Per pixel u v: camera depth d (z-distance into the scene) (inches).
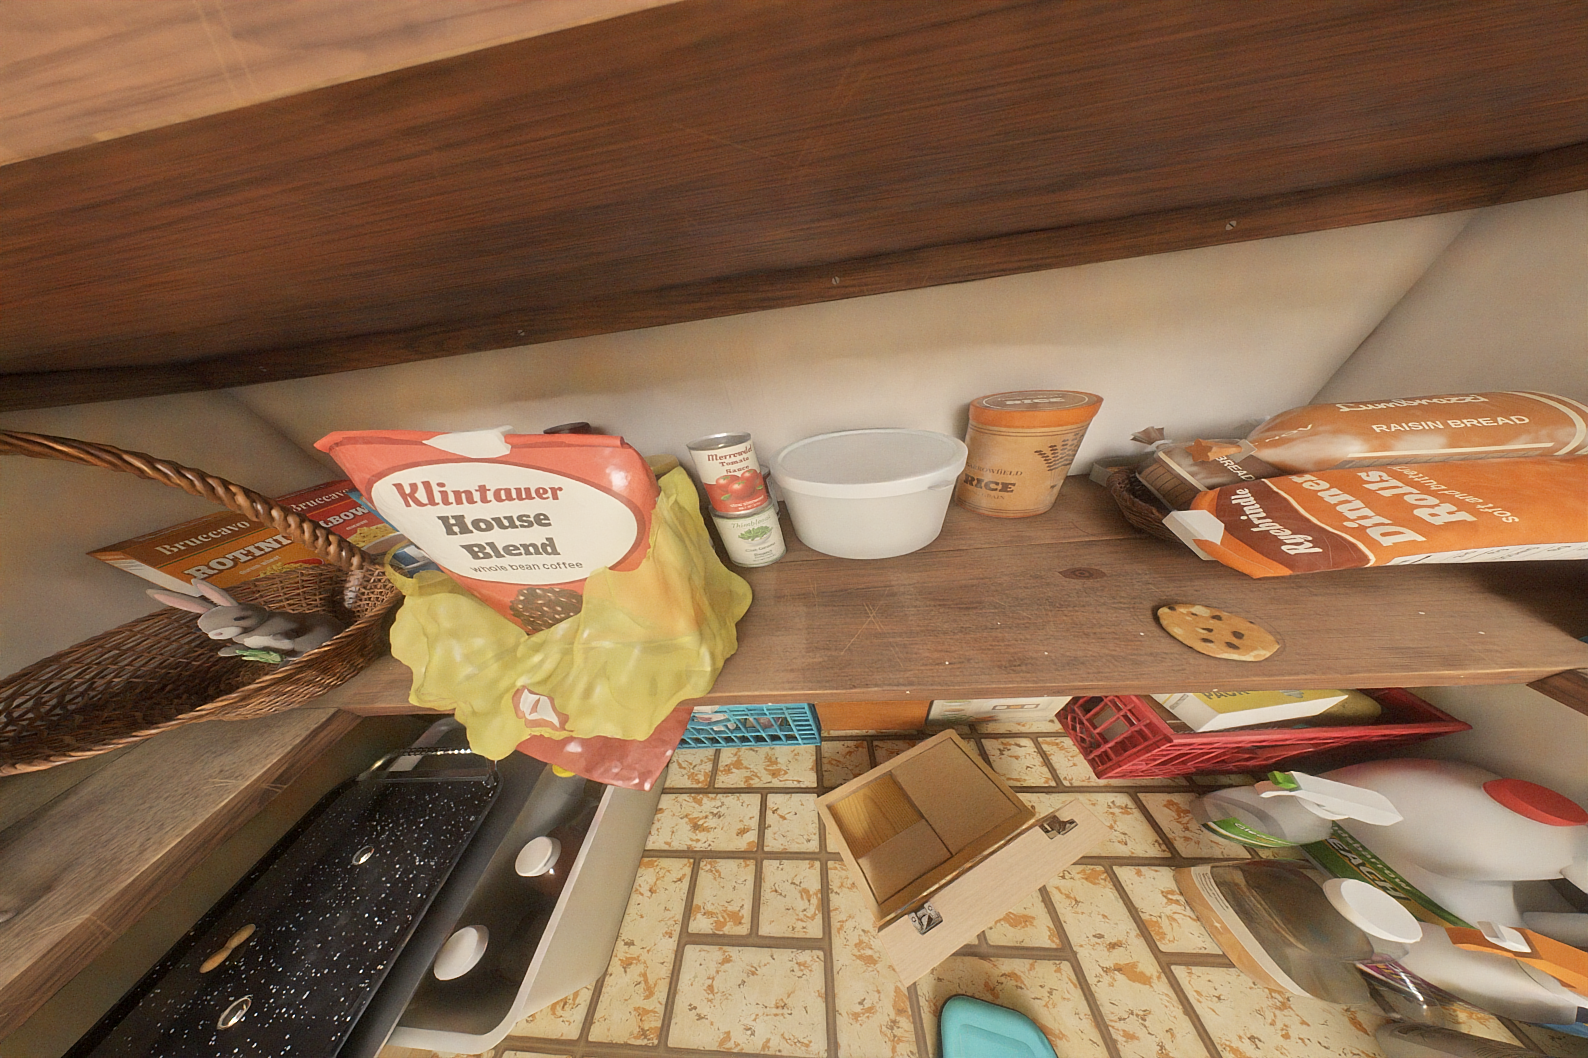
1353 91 6.12
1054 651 13.09
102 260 6.01
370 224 6.03
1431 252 16.49
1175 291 17.73
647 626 14.77
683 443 24.32
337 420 23.57
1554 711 15.33
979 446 19.71
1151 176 9.58
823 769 26.57
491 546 12.12
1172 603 14.37
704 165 5.59
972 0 3.23
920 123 5.22
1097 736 23.20
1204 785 23.02
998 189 8.84
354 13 2.92
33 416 16.62
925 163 6.67
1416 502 11.44
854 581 17.99
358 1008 13.09
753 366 20.64
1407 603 13.07
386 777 20.64
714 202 7.15
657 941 19.89
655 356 20.35
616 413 22.86
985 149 6.42
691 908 20.89
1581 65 6.33
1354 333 18.89
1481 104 7.57
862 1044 16.29
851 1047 16.26
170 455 20.00
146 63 3.12
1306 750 19.25
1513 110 8.30
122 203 4.51
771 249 11.91
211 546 18.84
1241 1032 15.44
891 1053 16.01
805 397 21.89
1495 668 10.77
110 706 14.08
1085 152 7.22
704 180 6.11
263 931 15.55
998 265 16.07
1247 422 19.68
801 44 3.46
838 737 28.48
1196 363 20.09
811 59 3.68
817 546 20.14
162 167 3.95
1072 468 25.18
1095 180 9.29
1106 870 20.21
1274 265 16.93
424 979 16.15
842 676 13.25
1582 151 12.66
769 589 18.25
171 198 4.54
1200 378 20.67
